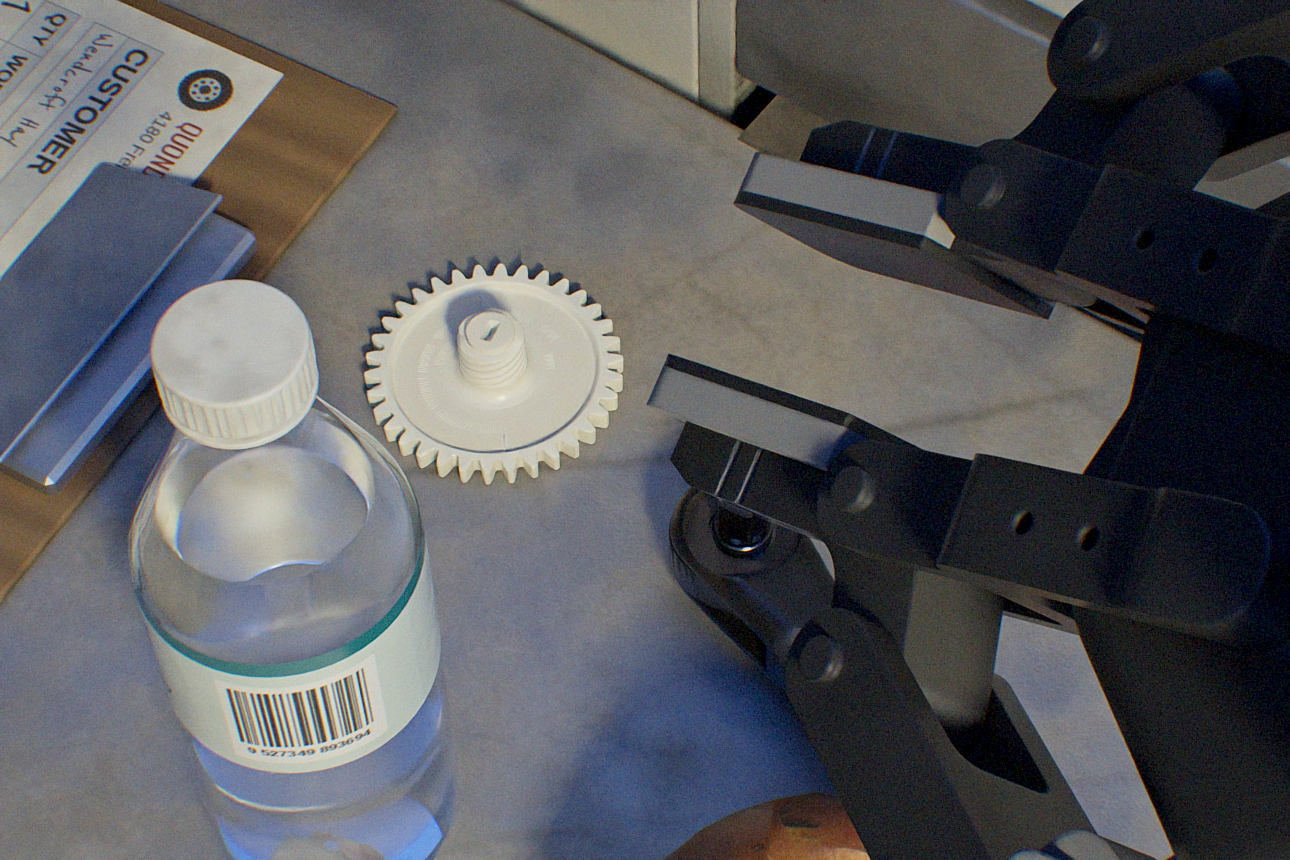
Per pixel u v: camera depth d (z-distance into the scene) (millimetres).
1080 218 305
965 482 305
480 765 773
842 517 322
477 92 901
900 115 865
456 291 852
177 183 867
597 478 822
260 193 877
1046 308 342
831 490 323
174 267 851
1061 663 786
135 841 763
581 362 839
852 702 312
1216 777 275
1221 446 288
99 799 770
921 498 314
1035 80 815
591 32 934
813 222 345
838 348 845
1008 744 320
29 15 917
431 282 861
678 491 819
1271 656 274
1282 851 267
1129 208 299
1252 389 288
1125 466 296
